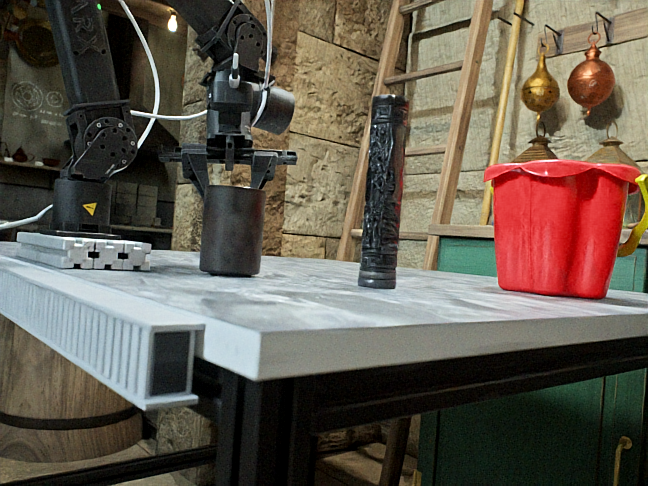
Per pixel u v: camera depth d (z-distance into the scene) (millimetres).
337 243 2056
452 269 1470
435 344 351
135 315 309
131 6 5688
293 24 1877
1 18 5252
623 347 553
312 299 443
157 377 294
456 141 1703
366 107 2117
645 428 1114
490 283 950
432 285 761
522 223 744
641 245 1145
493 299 589
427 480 1480
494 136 1770
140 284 459
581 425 1194
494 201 773
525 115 1831
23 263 623
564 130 1734
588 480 1176
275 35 1833
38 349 1843
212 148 702
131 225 5722
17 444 1833
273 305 381
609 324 508
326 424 310
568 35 1732
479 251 1412
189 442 1764
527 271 741
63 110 5635
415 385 369
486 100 1947
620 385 1137
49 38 5517
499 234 762
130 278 509
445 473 1444
